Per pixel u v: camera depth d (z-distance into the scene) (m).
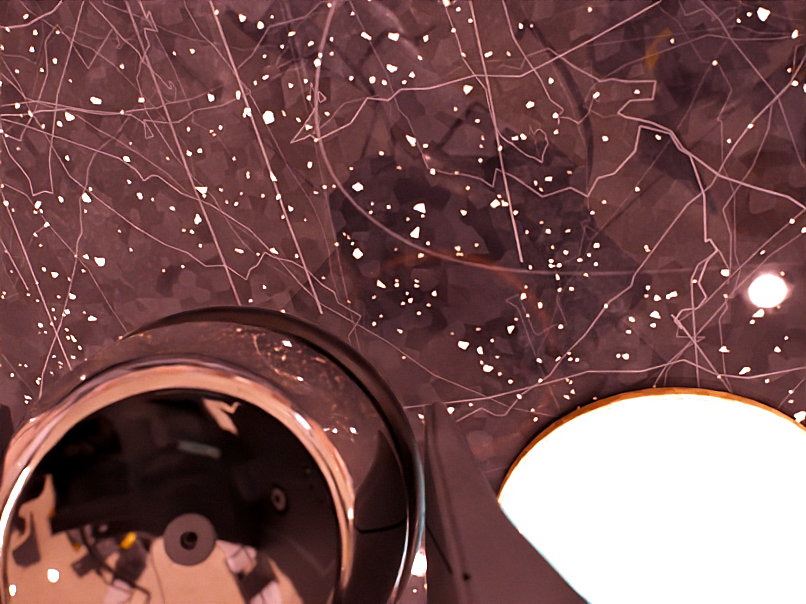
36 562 0.070
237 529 0.076
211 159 0.163
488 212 0.154
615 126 0.143
